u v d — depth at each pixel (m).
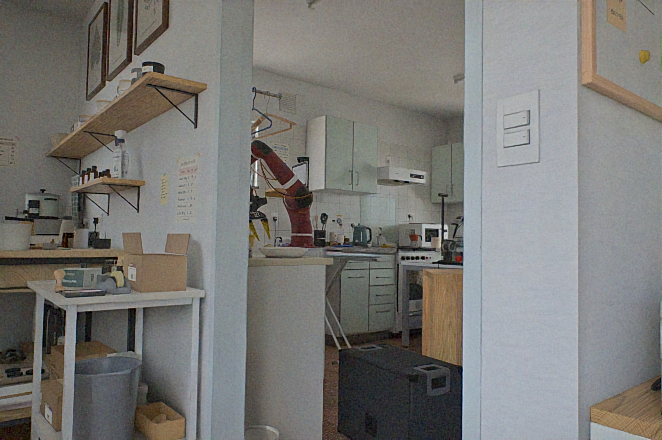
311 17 3.430
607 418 0.675
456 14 3.348
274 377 2.031
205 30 1.802
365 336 4.578
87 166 3.246
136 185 2.307
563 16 0.743
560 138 0.740
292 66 4.407
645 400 0.726
